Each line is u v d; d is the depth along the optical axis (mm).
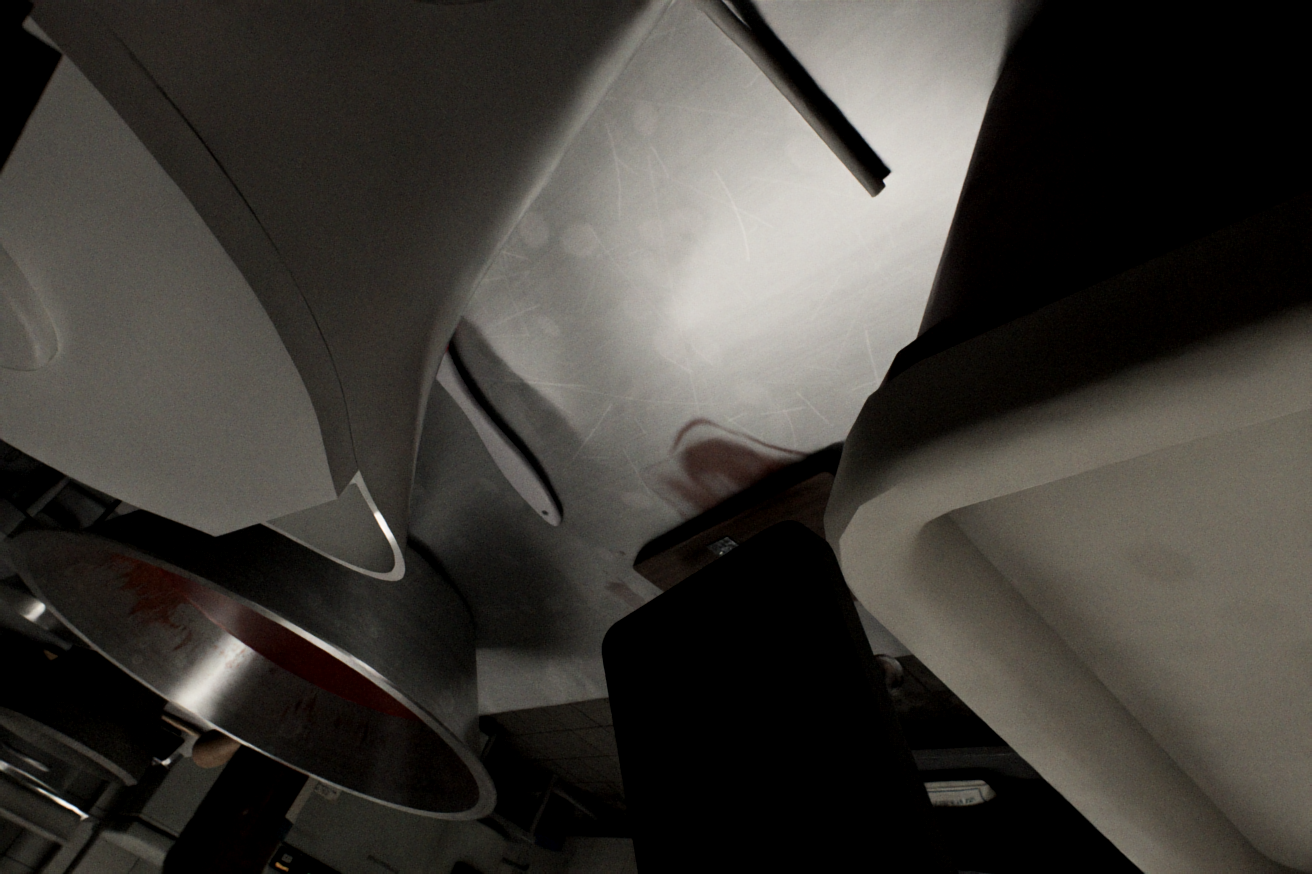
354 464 138
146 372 128
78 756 1298
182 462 147
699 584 101
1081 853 2301
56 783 1487
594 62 183
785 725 86
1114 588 178
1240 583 164
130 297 114
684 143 327
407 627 598
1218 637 178
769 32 285
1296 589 161
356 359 125
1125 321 123
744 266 359
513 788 4276
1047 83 220
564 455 505
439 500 598
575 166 352
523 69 152
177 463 148
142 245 104
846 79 288
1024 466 132
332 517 173
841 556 165
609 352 427
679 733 94
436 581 660
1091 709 195
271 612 513
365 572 171
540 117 163
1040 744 190
